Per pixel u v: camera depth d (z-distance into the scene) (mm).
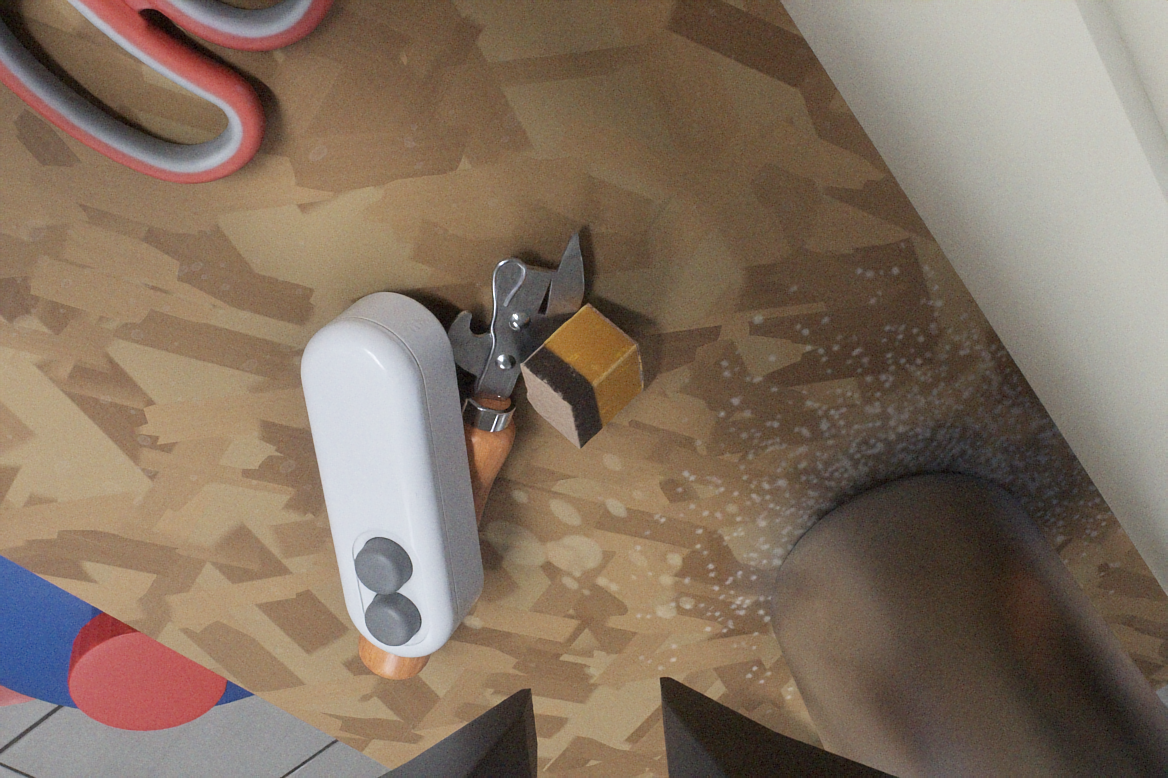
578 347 335
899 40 70
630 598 436
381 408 314
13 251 306
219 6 275
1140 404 90
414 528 329
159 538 372
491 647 435
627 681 464
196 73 277
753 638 465
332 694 432
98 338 326
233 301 328
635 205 338
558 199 331
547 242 339
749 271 360
